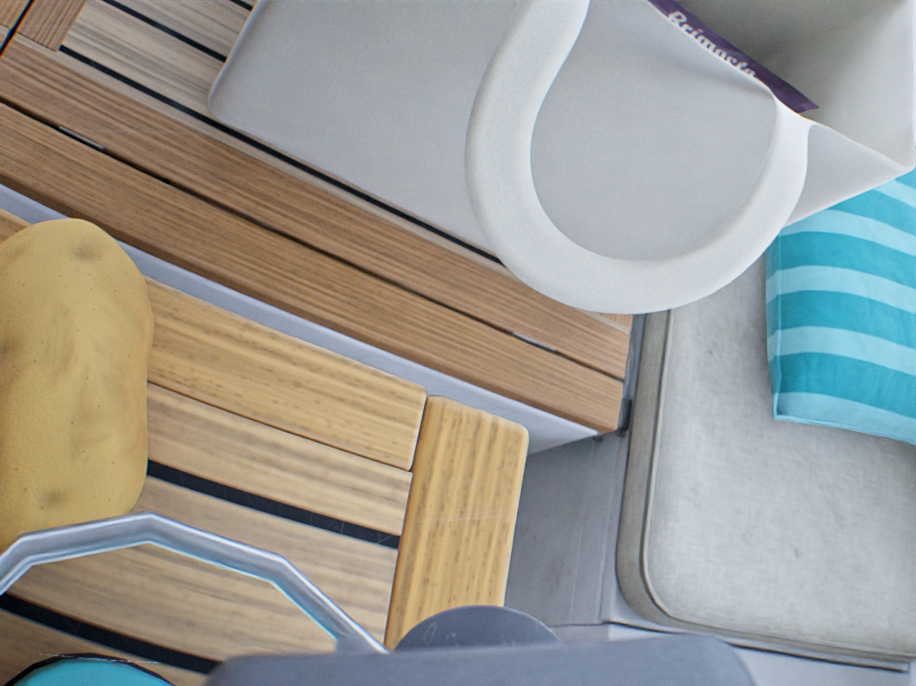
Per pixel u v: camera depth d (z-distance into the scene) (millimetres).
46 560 83
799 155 472
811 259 817
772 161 456
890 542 957
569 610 771
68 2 408
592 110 525
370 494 268
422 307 611
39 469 150
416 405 288
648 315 813
